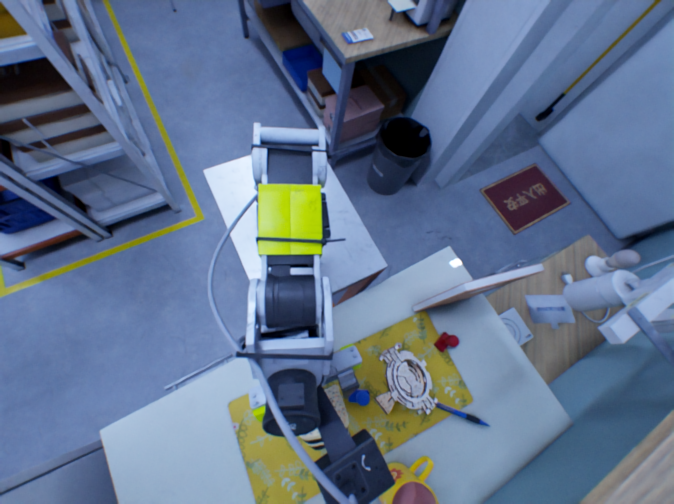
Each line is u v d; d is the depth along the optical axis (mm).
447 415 616
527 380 664
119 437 541
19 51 790
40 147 1069
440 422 612
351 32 1209
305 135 306
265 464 549
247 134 1957
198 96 2027
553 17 1028
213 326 1493
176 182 1766
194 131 1916
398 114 1945
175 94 2010
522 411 639
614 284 695
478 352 675
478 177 2049
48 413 1285
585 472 516
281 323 273
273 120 2025
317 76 1721
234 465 545
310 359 258
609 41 1715
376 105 1691
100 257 1553
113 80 1746
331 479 259
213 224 1695
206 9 2362
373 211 1851
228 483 535
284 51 1919
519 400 646
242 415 574
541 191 2064
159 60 2106
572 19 1020
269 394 217
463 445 601
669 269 619
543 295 947
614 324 517
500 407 637
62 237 1448
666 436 269
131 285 1520
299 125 2036
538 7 974
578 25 1013
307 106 1879
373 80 1821
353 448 272
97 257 1552
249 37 2300
